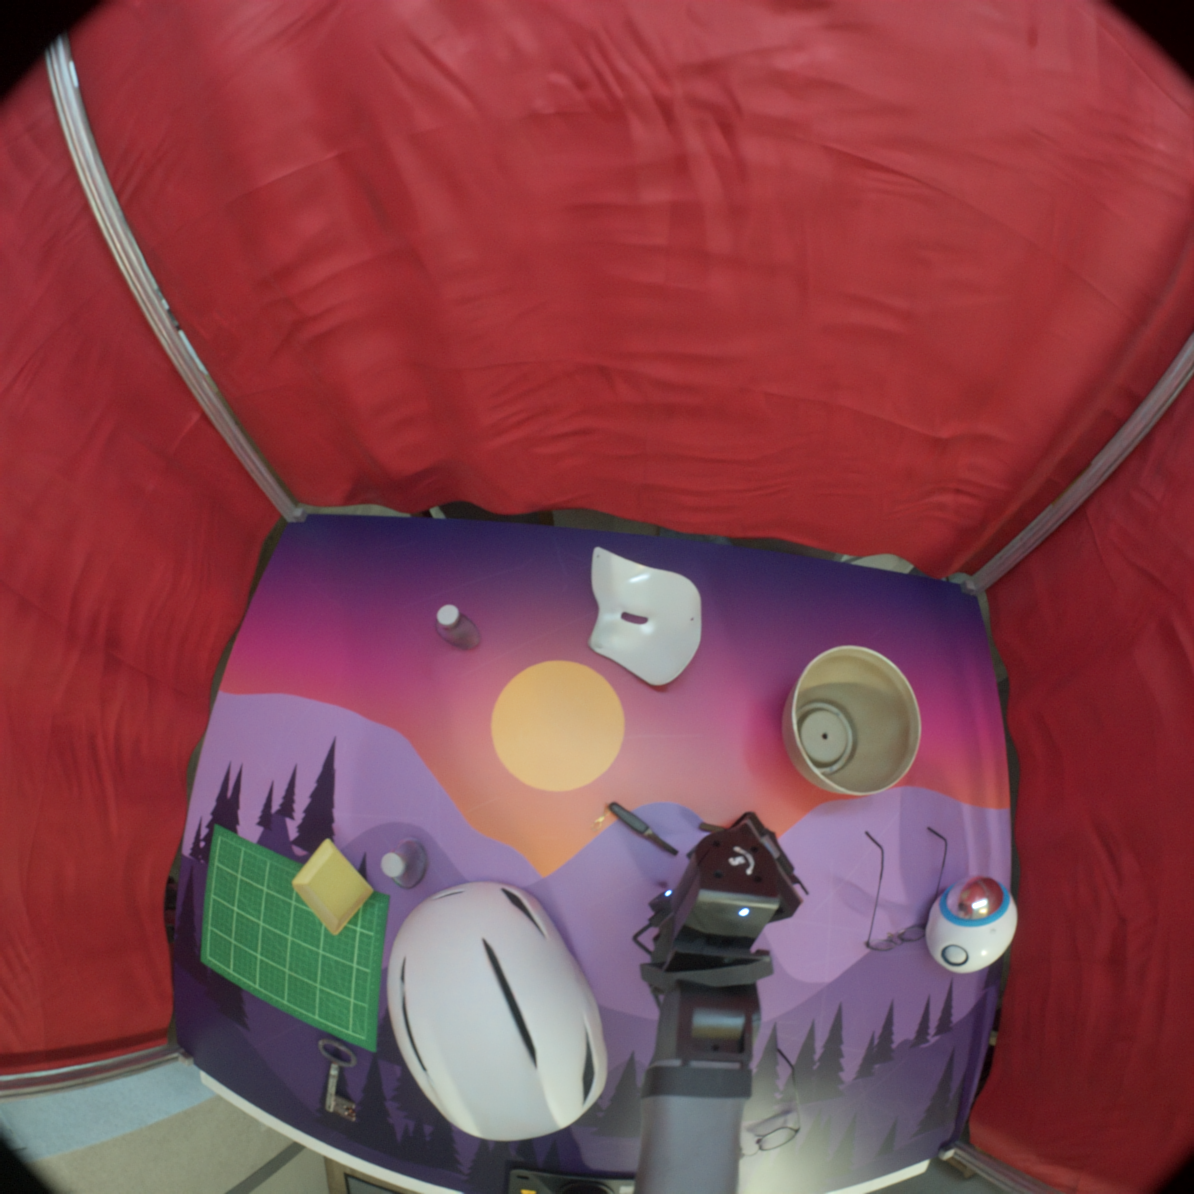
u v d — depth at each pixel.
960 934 0.315
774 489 0.544
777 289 0.311
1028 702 0.472
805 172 0.209
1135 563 0.290
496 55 0.145
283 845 0.436
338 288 0.330
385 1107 0.288
